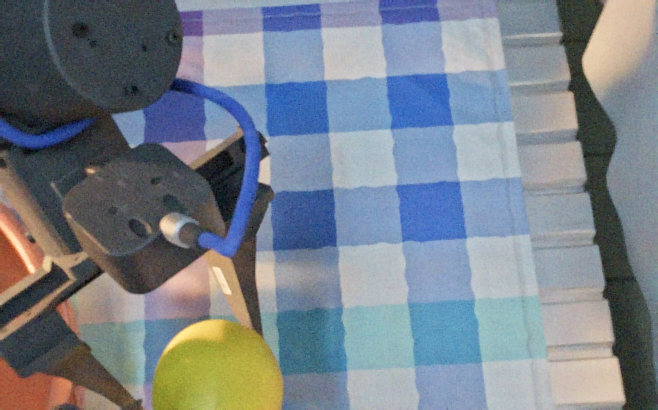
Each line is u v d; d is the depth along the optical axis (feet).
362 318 2.299
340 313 2.304
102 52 1.313
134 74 1.346
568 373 2.250
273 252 2.359
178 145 2.461
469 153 2.443
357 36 2.564
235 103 1.407
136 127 2.480
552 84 2.523
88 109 1.328
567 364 2.258
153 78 1.367
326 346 2.277
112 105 1.321
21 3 1.296
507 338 2.278
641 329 5.107
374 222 2.382
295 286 2.329
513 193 2.404
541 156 2.440
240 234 1.225
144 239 1.322
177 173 1.388
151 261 1.341
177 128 2.478
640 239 2.248
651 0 2.090
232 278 1.748
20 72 1.319
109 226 1.347
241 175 1.703
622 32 2.254
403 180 2.420
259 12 2.593
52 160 1.502
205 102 2.502
